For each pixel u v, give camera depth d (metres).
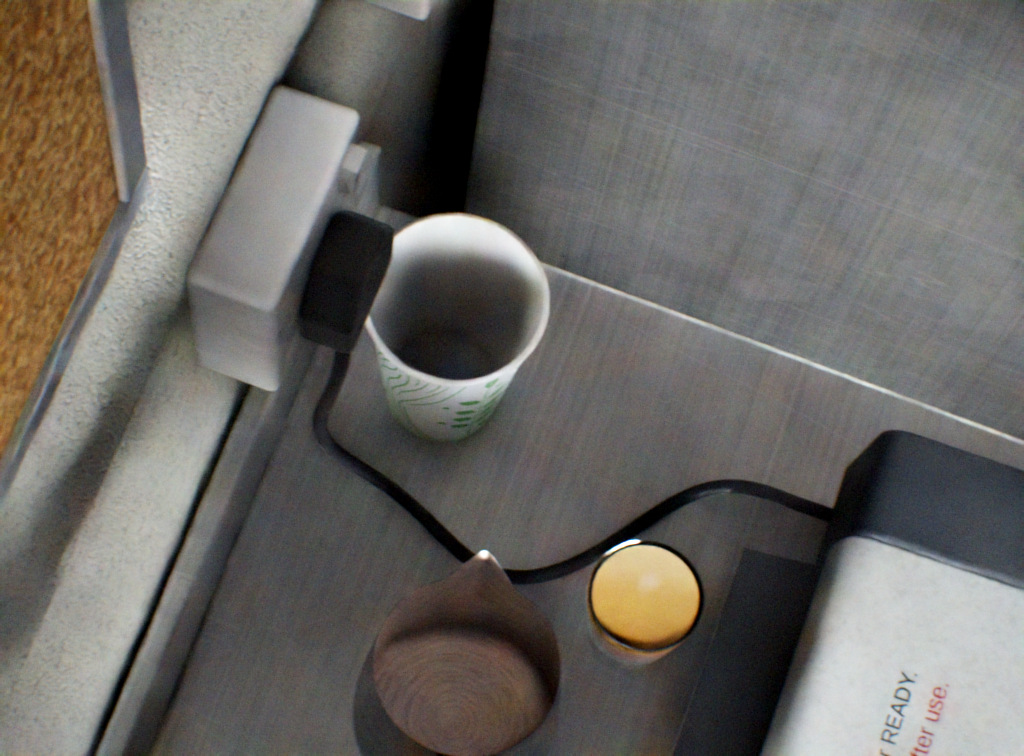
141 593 0.947
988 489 1.000
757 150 1.187
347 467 1.056
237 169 0.822
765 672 1.013
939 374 1.348
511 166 1.301
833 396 1.096
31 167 0.529
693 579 0.996
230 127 0.791
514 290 1.019
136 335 0.765
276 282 0.807
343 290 0.840
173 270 0.785
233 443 0.998
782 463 1.082
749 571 1.036
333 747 1.016
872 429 1.092
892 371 1.367
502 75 1.209
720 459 1.080
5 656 0.737
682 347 1.098
